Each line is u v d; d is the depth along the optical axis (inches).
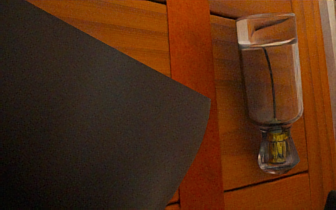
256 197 12.37
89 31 9.25
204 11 12.10
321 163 15.45
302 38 15.97
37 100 3.51
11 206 3.36
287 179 13.71
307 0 16.82
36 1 8.43
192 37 11.55
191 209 10.39
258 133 12.98
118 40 9.78
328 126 16.31
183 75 11.05
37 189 3.45
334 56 19.03
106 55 3.88
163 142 4.37
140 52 10.19
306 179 14.54
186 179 10.46
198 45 11.67
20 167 3.40
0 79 3.41
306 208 14.25
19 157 3.41
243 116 12.60
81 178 3.66
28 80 3.50
